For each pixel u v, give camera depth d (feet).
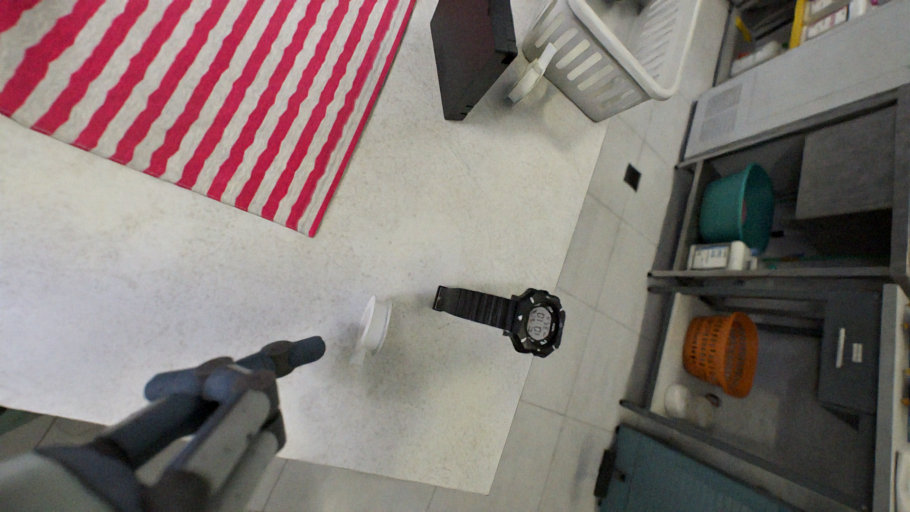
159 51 0.669
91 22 0.623
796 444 4.614
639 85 1.034
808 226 4.455
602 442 5.187
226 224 0.711
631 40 1.392
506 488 4.309
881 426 2.987
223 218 0.709
